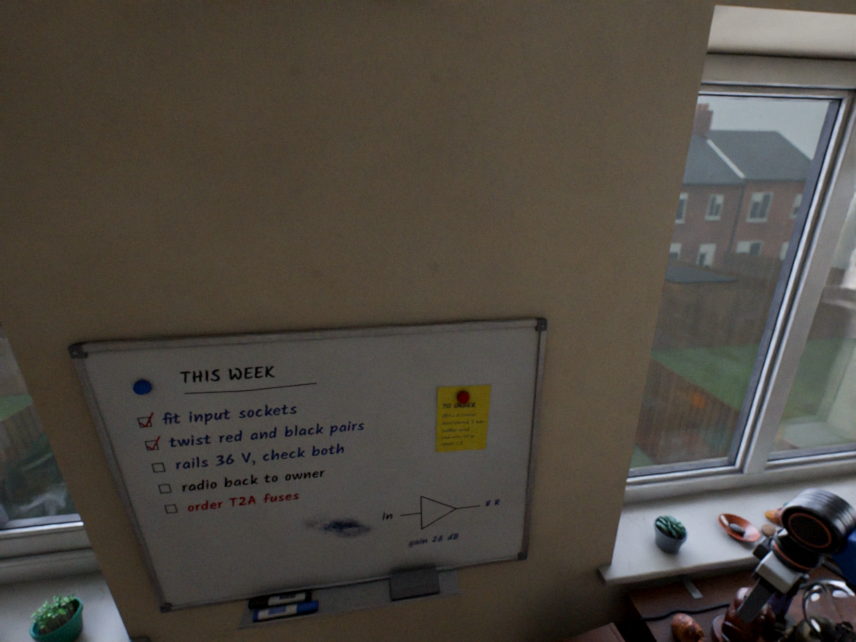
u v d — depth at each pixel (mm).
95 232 557
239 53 515
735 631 790
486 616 952
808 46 750
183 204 563
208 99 526
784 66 806
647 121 625
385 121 568
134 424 646
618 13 568
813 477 1242
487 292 678
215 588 783
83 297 582
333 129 561
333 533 783
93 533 714
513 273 674
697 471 1183
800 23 649
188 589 773
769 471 1204
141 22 490
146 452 665
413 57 547
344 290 639
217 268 598
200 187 559
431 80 559
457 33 545
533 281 684
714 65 784
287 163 566
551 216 651
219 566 767
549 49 570
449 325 671
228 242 588
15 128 505
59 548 933
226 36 507
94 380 613
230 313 623
